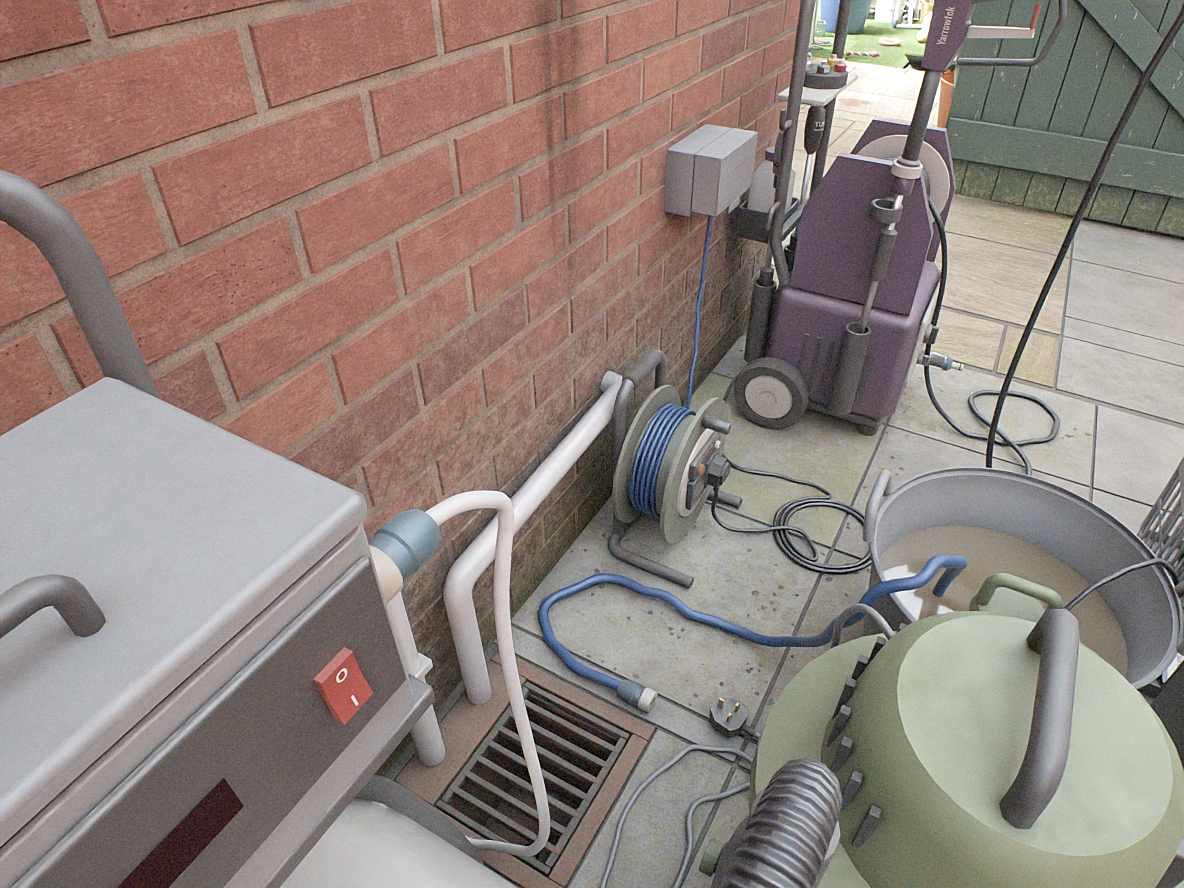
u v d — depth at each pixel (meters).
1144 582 1.017
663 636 1.276
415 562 0.430
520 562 1.267
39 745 0.235
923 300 1.551
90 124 0.473
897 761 0.504
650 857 0.991
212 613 0.279
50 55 0.441
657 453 1.282
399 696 0.414
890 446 1.668
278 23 0.568
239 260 0.609
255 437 0.684
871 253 1.439
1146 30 2.246
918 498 1.164
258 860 0.344
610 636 1.276
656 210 1.305
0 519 0.317
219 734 0.287
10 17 0.412
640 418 1.286
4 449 0.356
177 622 0.275
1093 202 2.624
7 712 0.244
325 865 0.596
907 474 1.594
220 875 0.312
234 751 0.298
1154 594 0.993
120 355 0.417
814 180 1.691
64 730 0.240
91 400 0.388
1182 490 1.257
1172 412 1.765
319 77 0.619
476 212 0.867
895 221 1.319
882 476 1.064
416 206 0.775
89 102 0.468
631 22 1.030
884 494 1.111
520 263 0.981
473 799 1.057
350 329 0.748
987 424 1.703
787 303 1.571
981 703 0.525
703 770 1.087
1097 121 2.473
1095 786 0.475
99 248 0.504
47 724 0.241
